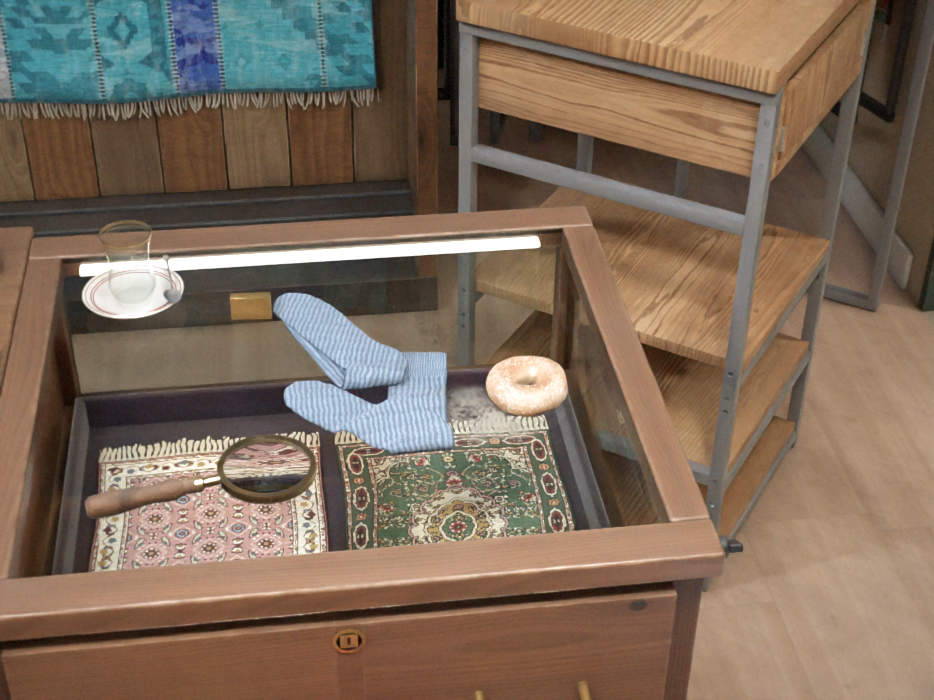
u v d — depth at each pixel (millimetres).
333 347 1576
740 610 2522
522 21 2134
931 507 2744
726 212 2161
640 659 1400
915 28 3211
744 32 2081
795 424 2846
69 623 1274
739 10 2146
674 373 2646
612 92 2164
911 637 2475
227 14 3238
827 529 2692
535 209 1838
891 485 2795
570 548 1338
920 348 3164
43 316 1634
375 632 1331
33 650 1291
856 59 2351
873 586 2573
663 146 2167
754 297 2451
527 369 1531
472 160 2326
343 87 3366
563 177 2255
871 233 3496
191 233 1782
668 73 2073
